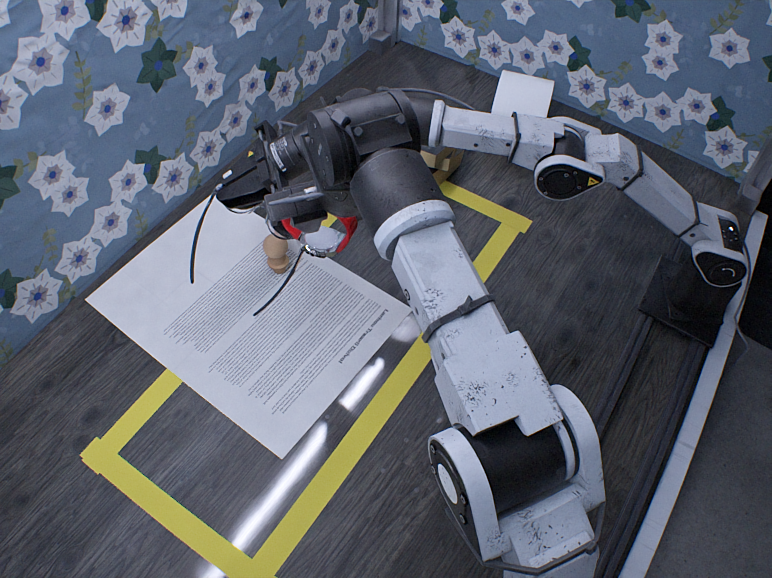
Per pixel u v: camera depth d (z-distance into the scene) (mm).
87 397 825
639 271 973
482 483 342
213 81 962
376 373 858
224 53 951
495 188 1075
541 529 357
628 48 1059
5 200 728
